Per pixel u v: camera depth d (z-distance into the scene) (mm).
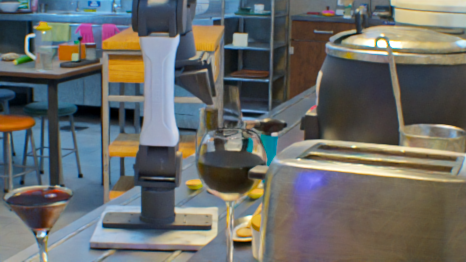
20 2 7524
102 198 4781
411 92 1594
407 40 1624
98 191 4924
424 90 1595
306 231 979
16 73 4356
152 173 1510
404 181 935
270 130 1828
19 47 7769
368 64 1628
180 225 1497
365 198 949
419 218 930
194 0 1693
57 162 4446
